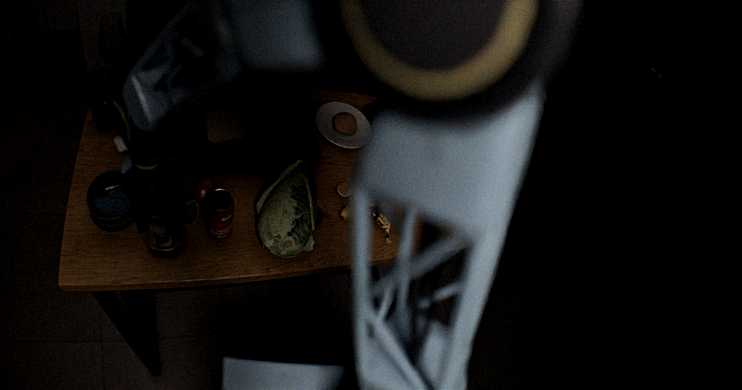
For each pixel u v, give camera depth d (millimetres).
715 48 3053
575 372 2106
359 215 214
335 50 181
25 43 1300
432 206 183
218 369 1248
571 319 2411
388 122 175
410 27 139
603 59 3769
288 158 975
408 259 324
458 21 130
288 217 737
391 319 350
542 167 3558
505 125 153
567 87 4181
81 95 1587
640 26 3369
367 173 193
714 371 2309
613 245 3306
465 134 160
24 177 1128
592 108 3903
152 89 330
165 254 627
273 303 1575
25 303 863
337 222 929
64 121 1434
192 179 784
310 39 182
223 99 978
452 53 136
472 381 1782
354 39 155
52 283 997
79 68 1670
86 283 499
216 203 664
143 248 618
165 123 344
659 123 3240
